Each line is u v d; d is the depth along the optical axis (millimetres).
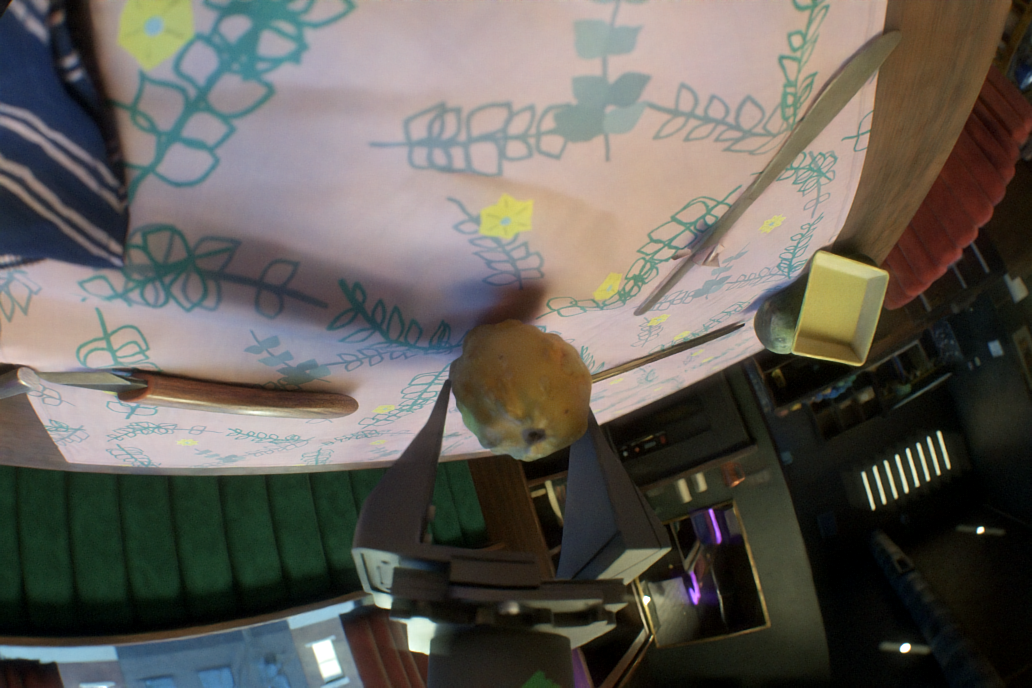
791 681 1577
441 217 113
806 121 103
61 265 52
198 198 72
